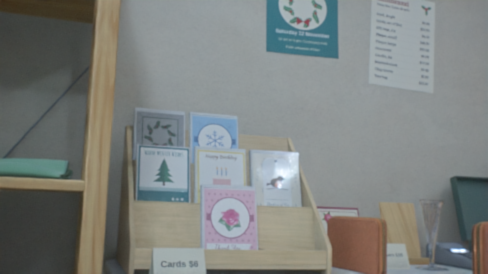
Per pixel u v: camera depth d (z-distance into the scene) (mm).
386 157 1487
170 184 1101
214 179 1140
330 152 1436
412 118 1527
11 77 1215
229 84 1372
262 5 1426
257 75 1398
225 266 998
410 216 1397
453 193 1494
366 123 1480
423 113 1541
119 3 848
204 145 1212
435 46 1581
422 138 1530
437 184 1527
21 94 1217
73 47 1264
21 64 1225
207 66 1359
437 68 1574
